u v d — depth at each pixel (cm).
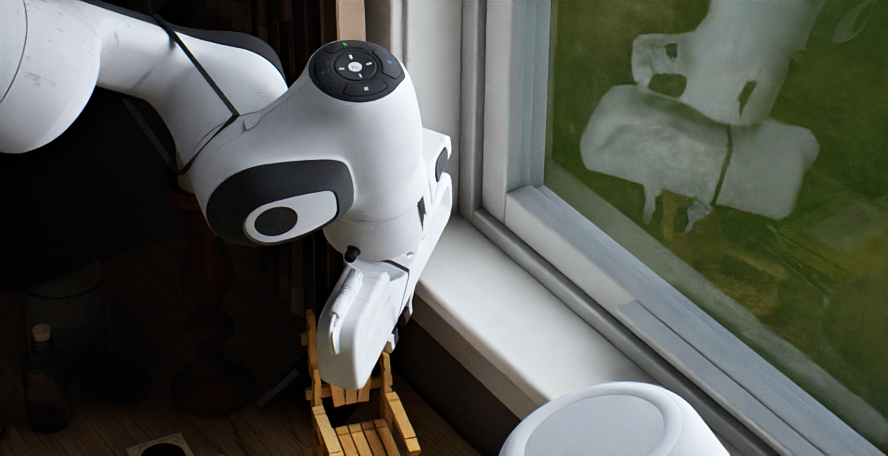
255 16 182.8
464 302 181.2
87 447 186.4
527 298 181.9
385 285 170.6
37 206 275.5
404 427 177.7
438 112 186.3
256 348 199.2
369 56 159.4
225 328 189.0
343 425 189.8
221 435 188.2
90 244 262.1
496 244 188.8
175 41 161.4
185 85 163.1
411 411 191.8
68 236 268.3
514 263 186.4
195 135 160.5
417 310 189.9
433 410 192.0
